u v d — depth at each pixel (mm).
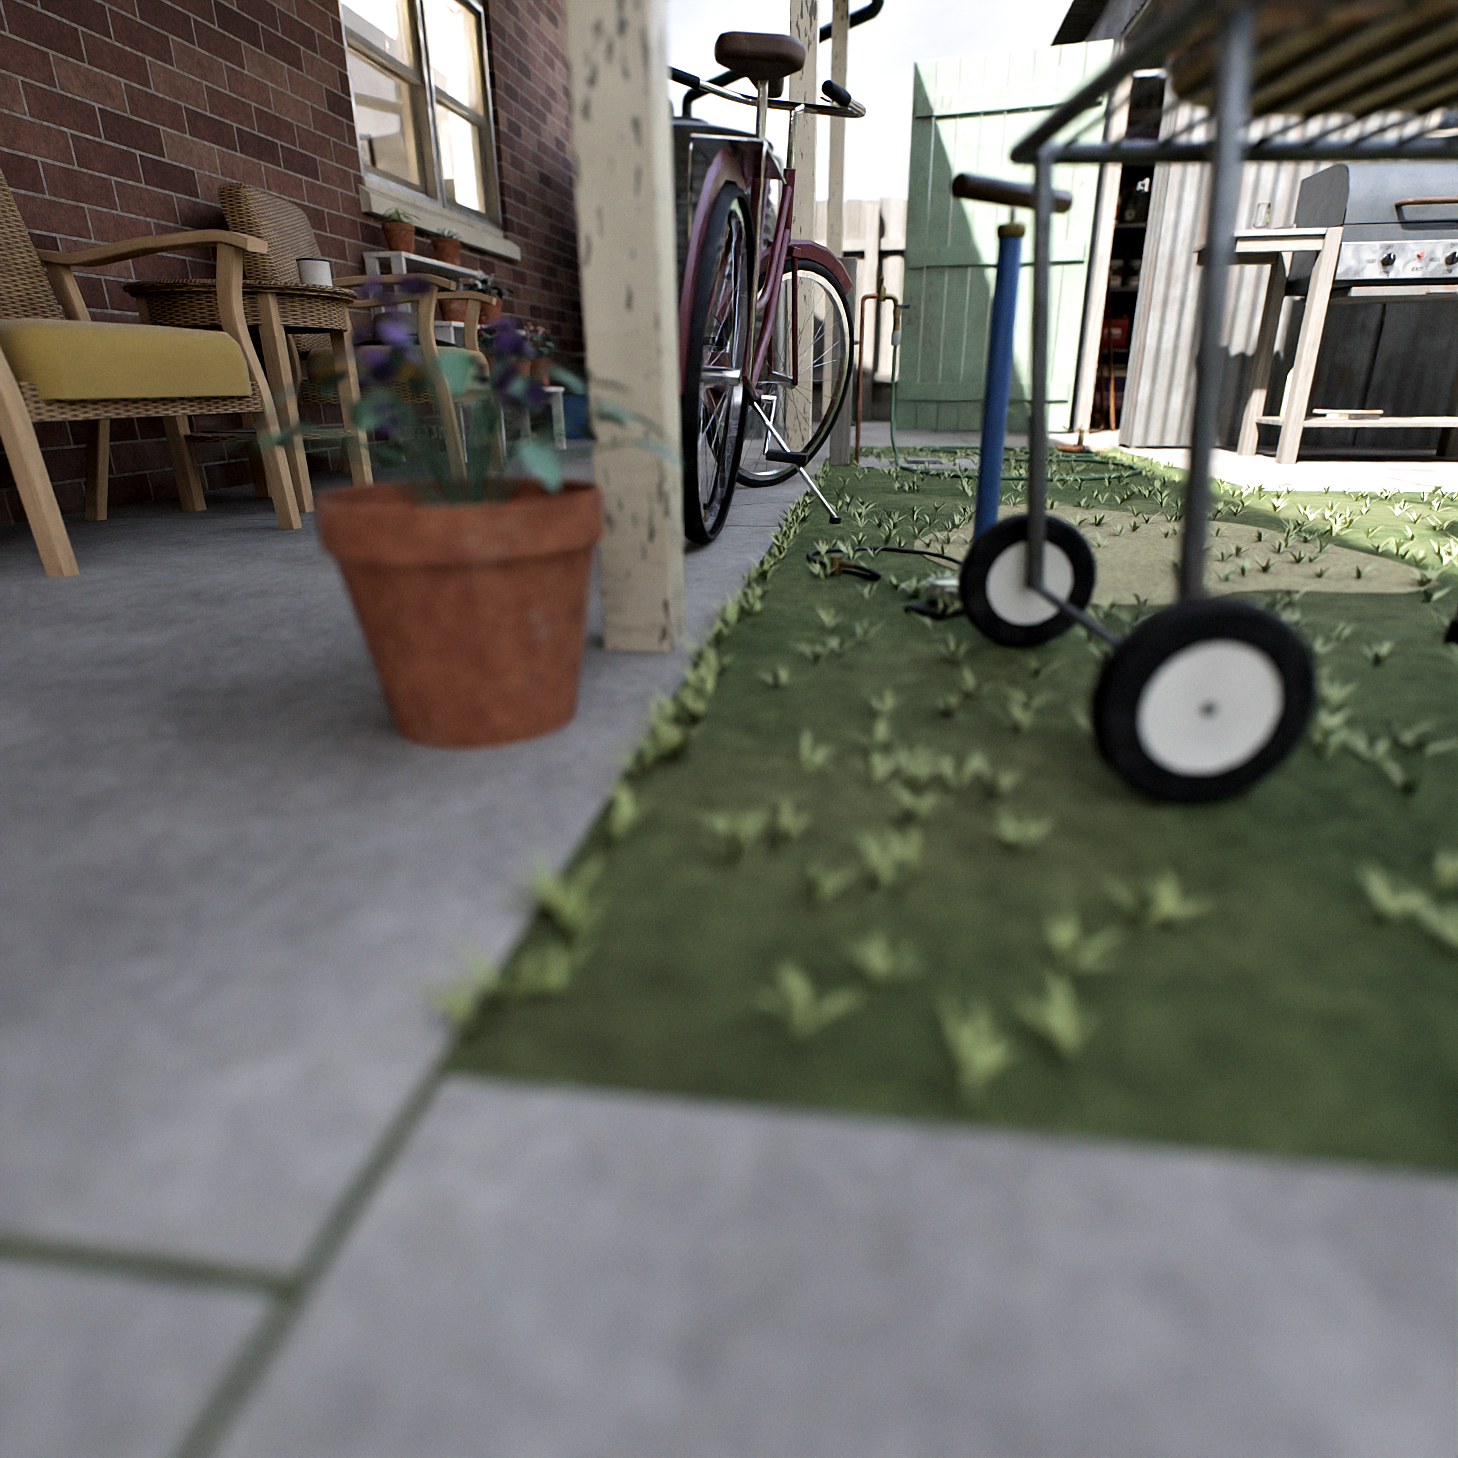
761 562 1655
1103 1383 313
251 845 683
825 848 675
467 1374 318
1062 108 815
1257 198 3959
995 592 1147
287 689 1032
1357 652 1142
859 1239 366
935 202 5365
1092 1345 325
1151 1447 294
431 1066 462
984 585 1142
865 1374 317
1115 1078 451
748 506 2502
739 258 1870
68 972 537
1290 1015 495
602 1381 315
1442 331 4032
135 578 1631
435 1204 383
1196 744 715
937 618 1308
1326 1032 482
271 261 2820
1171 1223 372
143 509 2538
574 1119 427
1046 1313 337
